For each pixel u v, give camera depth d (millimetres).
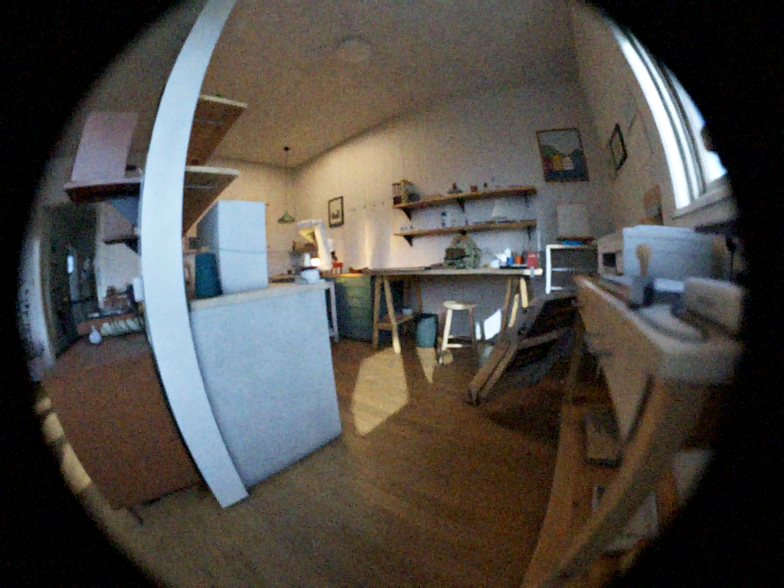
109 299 1618
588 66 870
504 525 522
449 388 1526
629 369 193
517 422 1067
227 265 799
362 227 3099
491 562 398
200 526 465
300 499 697
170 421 529
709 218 271
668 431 96
